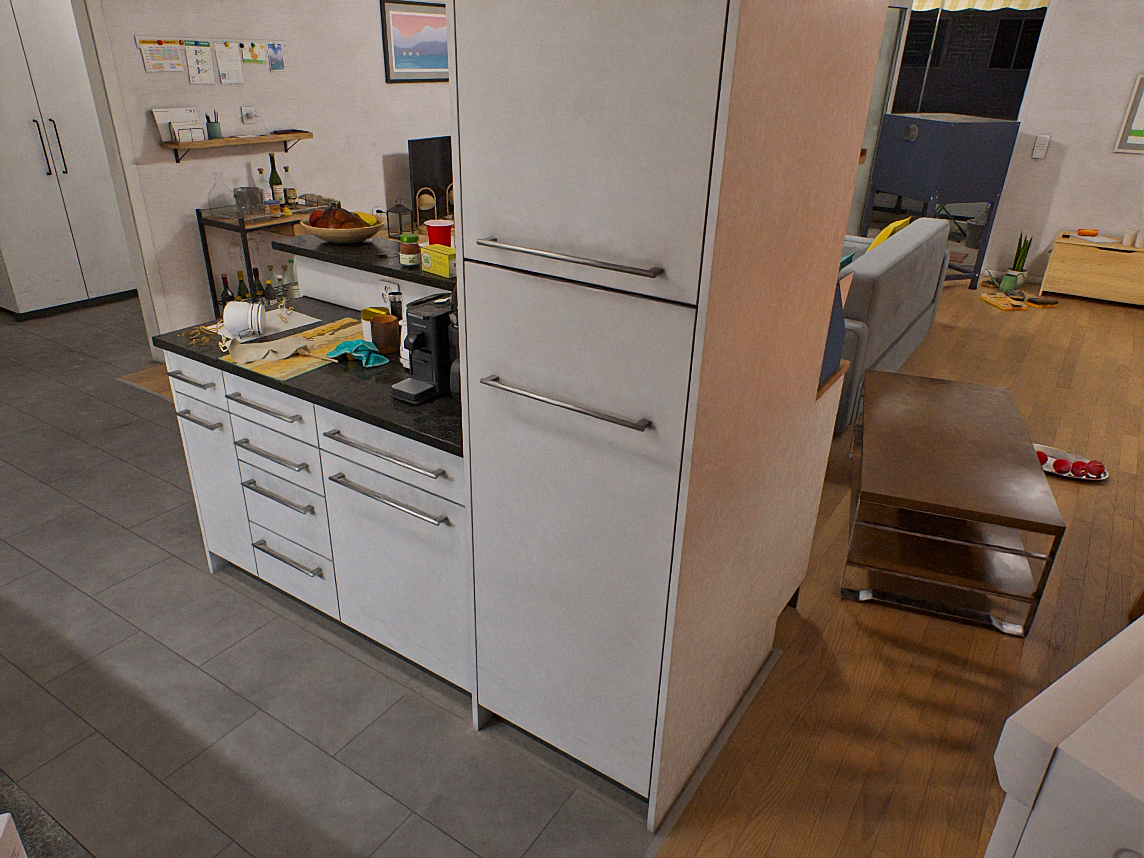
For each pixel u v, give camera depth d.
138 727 2.249
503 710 2.154
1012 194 6.738
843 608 2.806
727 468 1.721
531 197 1.515
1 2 4.695
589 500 1.709
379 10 5.287
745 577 2.086
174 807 2.023
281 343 2.452
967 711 2.389
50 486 3.404
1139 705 1.227
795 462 2.208
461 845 1.944
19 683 2.390
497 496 1.866
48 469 3.533
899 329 4.467
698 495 1.611
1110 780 1.099
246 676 2.432
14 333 5.059
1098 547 3.207
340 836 1.959
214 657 2.502
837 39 1.577
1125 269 6.133
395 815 2.013
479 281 1.662
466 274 1.675
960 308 6.149
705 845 1.963
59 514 3.212
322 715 2.300
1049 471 3.725
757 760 2.198
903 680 2.495
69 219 5.277
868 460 2.863
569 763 2.169
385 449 2.071
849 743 2.263
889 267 3.937
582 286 1.523
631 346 1.509
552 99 1.417
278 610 2.711
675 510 1.589
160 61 4.220
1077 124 6.340
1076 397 4.604
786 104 1.445
